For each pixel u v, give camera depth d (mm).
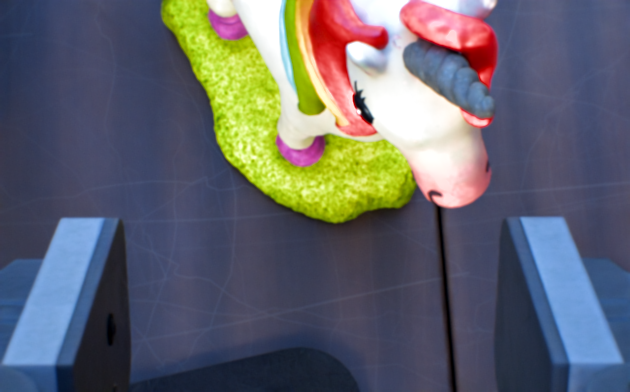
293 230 304
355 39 190
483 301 300
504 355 161
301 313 300
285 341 298
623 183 306
